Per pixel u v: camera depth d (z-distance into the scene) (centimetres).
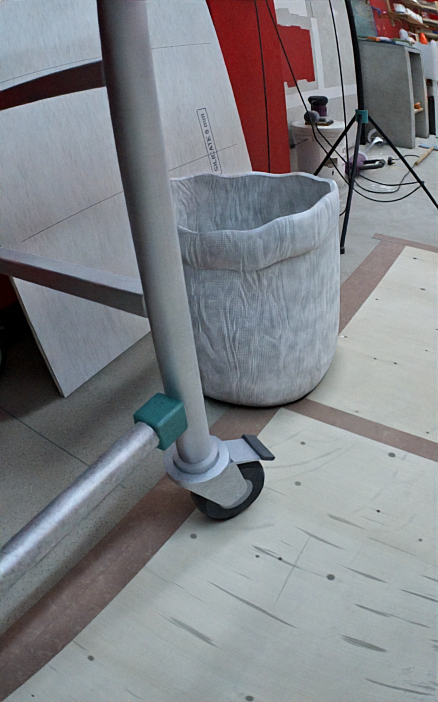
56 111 93.9
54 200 98.9
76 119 98.7
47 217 98.3
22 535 45.0
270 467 87.3
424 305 125.9
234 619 63.4
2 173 87.2
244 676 55.1
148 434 56.8
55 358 105.5
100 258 111.7
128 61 37.4
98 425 100.8
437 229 168.3
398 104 265.0
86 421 102.1
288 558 71.3
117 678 55.4
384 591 63.6
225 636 61.1
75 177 102.1
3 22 73.3
